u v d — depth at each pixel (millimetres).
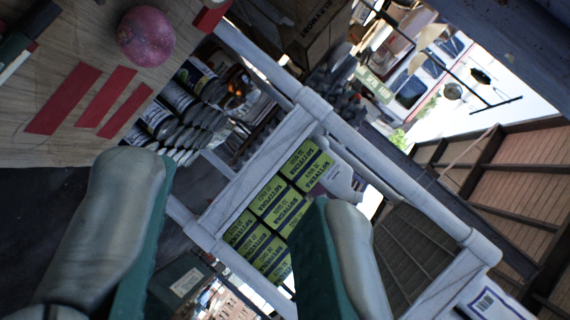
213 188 6586
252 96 1272
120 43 492
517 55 1293
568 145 7952
